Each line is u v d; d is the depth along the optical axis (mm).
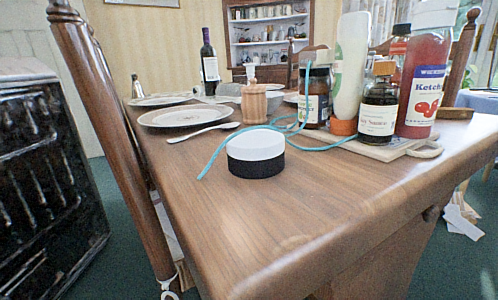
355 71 381
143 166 871
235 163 326
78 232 1068
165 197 318
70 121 1052
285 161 374
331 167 346
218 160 391
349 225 238
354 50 369
